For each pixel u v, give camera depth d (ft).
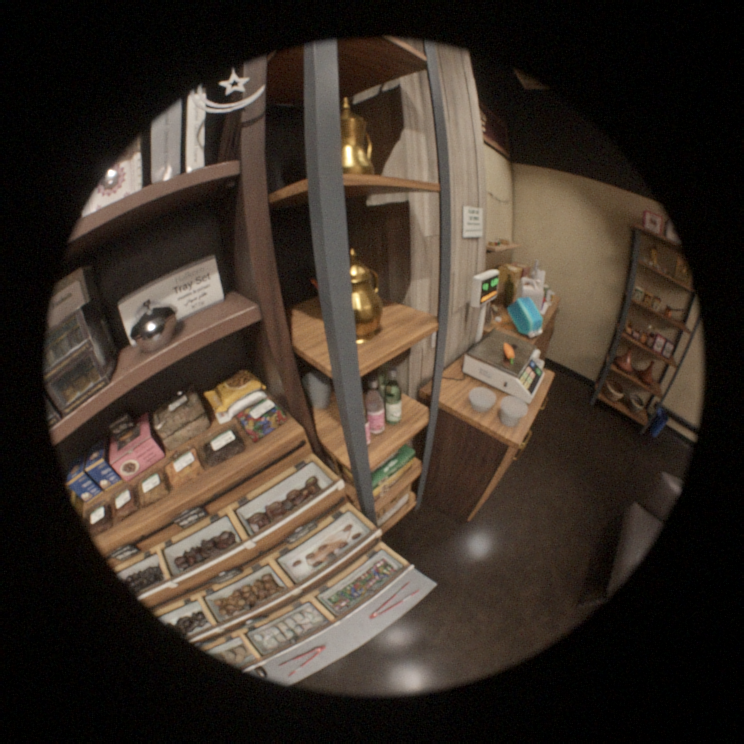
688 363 3.406
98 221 0.644
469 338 4.660
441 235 2.048
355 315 2.076
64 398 0.790
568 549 3.275
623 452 4.826
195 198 1.523
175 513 1.572
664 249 3.094
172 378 2.354
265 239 1.690
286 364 2.306
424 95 1.652
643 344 4.559
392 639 2.501
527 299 4.927
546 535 3.799
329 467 4.160
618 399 6.151
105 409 1.662
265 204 1.545
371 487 2.933
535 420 6.734
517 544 3.852
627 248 4.351
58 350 0.691
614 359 6.109
